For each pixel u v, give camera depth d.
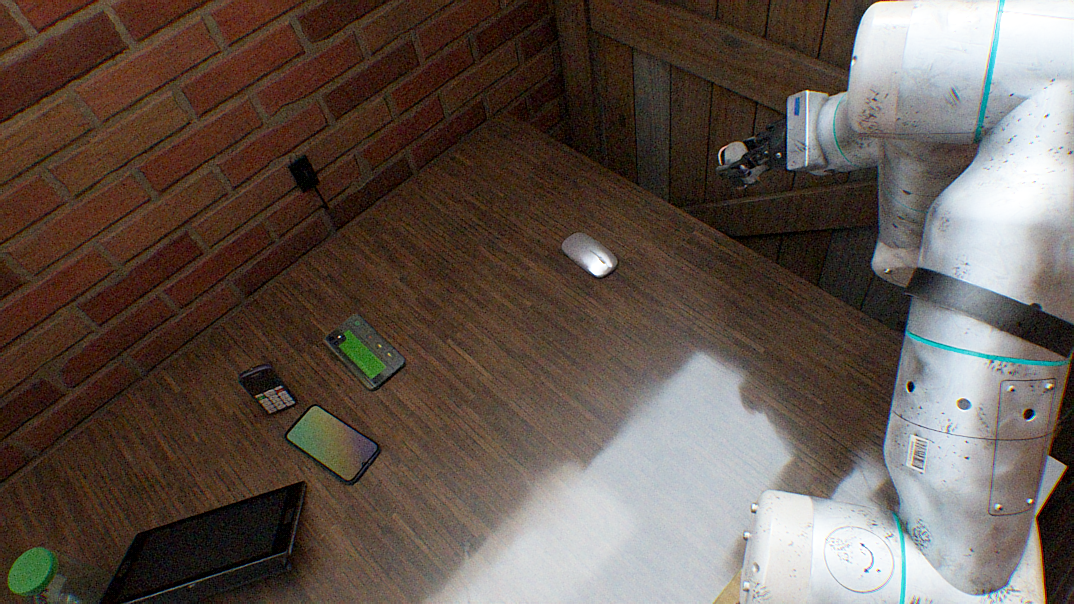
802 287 1.175
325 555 1.020
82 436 1.205
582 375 1.136
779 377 1.084
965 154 0.569
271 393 1.131
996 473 0.468
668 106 1.548
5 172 0.985
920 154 0.574
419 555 1.001
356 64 1.302
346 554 1.017
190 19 1.055
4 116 0.949
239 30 1.116
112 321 1.225
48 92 0.972
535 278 1.267
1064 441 1.383
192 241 1.255
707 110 1.466
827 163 0.885
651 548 0.961
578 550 0.974
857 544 0.518
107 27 0.982
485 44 1.500
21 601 1.042
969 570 0.485
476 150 1.493
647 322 1.178
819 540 0.523
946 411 0.478
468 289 1.274
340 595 0.983
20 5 0.896
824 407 1.045
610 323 1.187
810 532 0.529
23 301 1.097
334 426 1.136
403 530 1.026
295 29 1.182
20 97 0.951
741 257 1.229
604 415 1.089
